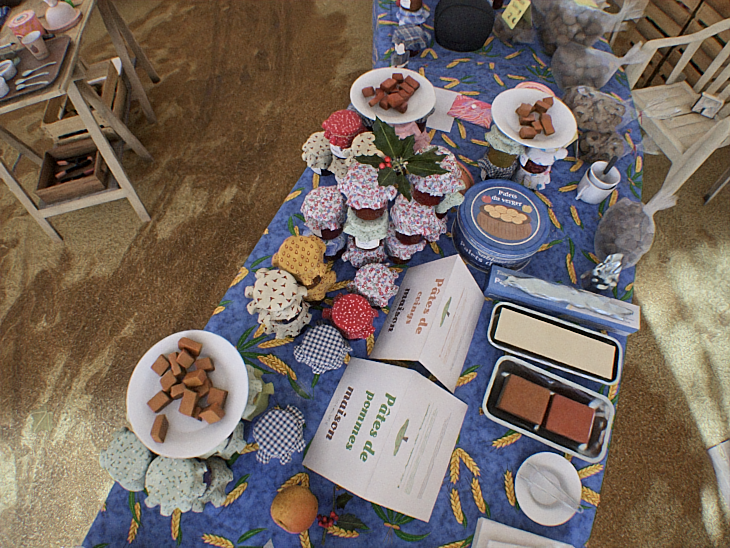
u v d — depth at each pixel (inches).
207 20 100.77
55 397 55.87
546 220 30.27
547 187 36.15
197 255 67.13
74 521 48.13
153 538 23.39
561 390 27.43
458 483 25.16
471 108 40.30
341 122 30.32
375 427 24.05
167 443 19.58
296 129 80.49
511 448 26.10
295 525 21.79
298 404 27.49
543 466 25.03
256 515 24.25
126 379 57.43
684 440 52.95
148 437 19.62
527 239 29.53
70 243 68.44
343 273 32.09
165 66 91.56
